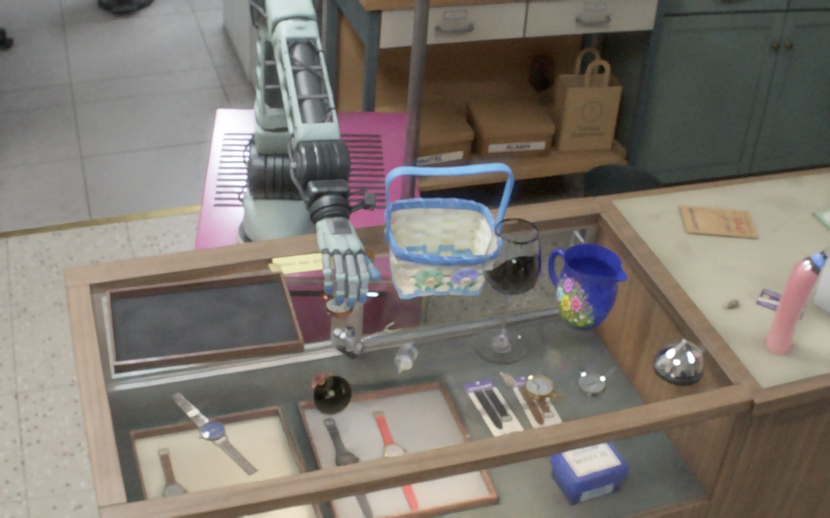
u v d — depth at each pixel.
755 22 3.628
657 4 3.296
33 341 3.124
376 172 2.788
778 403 1.762
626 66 3.738
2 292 3.292
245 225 2.436
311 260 1.965
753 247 2.097
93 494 2.682
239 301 1.851
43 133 4.068
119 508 1.477
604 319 1.842
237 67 4.586
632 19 3.293
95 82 4.417
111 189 3.788
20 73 4.454
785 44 3.721
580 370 1.764
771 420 1.825
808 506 2.050
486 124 3.526
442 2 3.036
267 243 1.999
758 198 2.244
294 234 2.414
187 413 1.632
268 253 1.975
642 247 2.072
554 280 1.899
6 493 2.653
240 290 1.875
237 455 1.572
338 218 1.742
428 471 1.585
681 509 1.889
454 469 1.601
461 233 1.959
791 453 1.917
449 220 1.945
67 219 3.626
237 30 4.591
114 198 3.745
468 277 1.842
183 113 4.245
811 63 3.820
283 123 2.244
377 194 2.703
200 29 4.875
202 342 1.760
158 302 1.833
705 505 1.907
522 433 1.655
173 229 3.621
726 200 2.227
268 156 2.331
